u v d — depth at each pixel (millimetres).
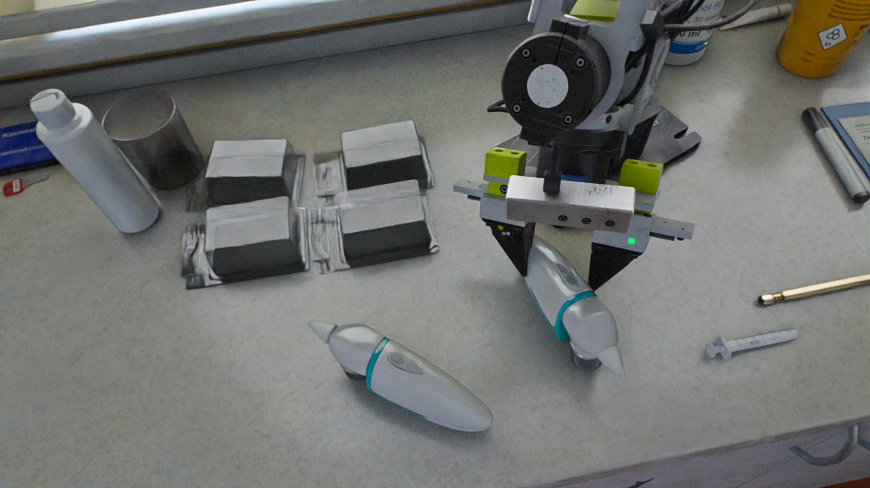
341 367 540
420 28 773
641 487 736
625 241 464
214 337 564
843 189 620
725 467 726
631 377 520
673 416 499
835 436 684
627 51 376
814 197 616
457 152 677
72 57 689
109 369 551
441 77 749
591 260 494
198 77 774
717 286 565
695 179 637
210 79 771
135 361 554
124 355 558
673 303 557
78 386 543
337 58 780
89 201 666
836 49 673
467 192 523
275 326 567
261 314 575
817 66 696
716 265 578
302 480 487
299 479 487
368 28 759
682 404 505
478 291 576
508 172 481
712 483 826
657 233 465
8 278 614
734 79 719
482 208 511
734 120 682
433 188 650
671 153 645
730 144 662
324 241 618
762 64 731
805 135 663
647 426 496
